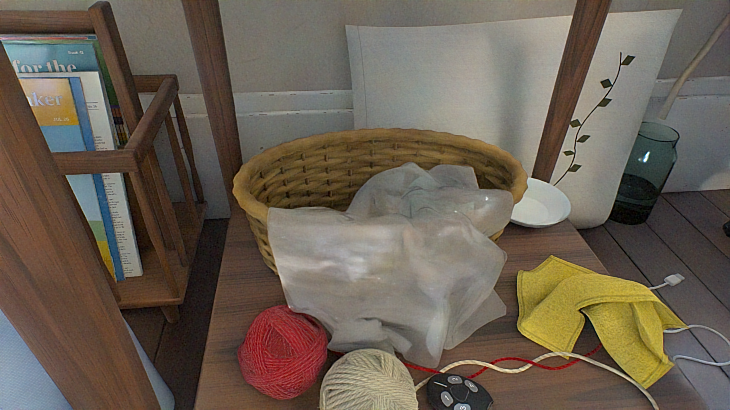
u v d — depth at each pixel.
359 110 0.675
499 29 0.635
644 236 0.839
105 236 0.607
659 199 0.931
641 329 0.424
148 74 0.702
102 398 0.209
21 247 0.154
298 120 0.754
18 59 0.585
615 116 0.684
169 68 0.700
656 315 0.436
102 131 0.570
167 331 0.656
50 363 0.189
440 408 0.382
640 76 0.671
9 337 0.383
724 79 0.813
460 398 0.383
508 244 0.560
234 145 0.557
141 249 0.686
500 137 0.672
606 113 0.679
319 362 0.374
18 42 0.583
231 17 0.667
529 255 0.545
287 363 0.356
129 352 0.214
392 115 0.653
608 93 0.666
